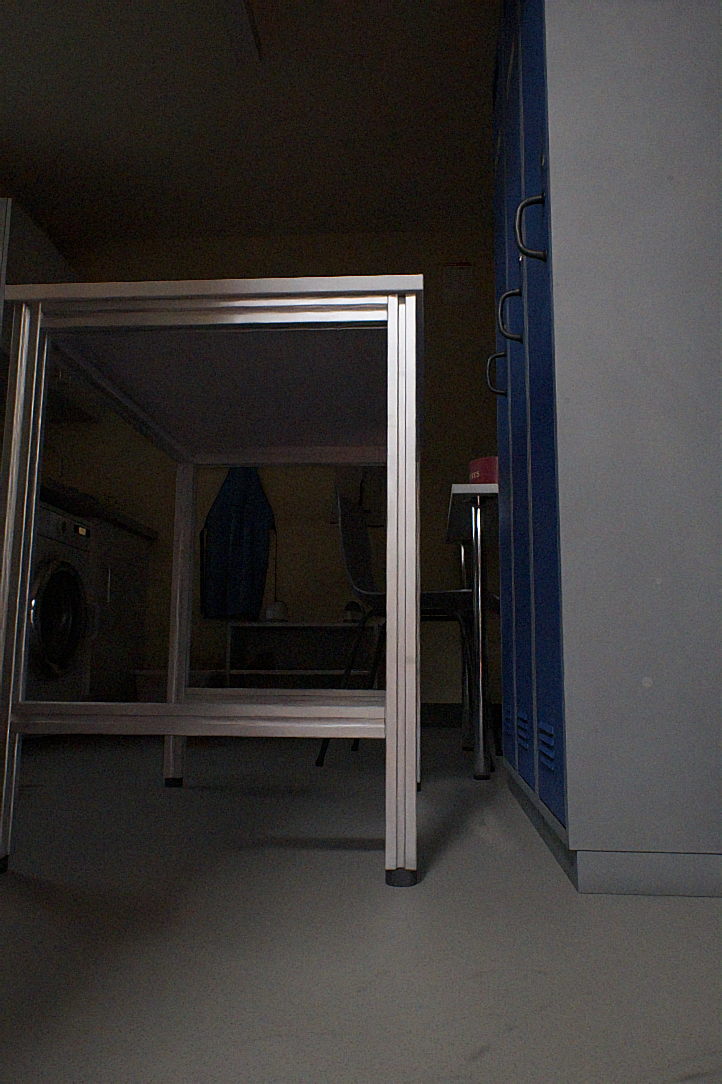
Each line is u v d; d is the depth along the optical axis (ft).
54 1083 1.750
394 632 3.499
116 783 6.186
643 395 3.557
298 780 6.433
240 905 3.062
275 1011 2.125
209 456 6.423
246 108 10.592
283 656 12.548
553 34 3.859
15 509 3.710
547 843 4.106
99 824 4.592
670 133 3.738
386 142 11.254
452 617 8.505
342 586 12.716
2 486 3.728
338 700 6.058
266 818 4.816
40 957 2.501
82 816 4.830
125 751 8.480
